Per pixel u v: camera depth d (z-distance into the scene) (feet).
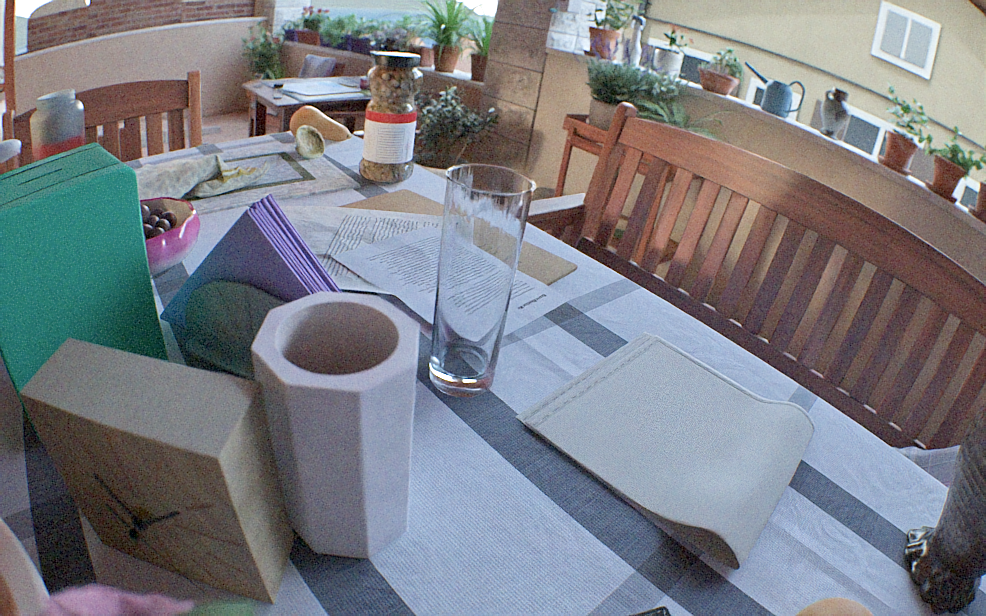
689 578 0.955
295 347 0.826
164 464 0.569
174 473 0.578
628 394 1.426
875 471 1.282
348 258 1.796
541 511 1.065
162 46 14.205
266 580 0.730
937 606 0.830
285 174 2.440
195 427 0.582
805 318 6.594
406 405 0.771
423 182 2.600
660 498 1.120
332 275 1.705
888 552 1.022
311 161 2.650
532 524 1.032
